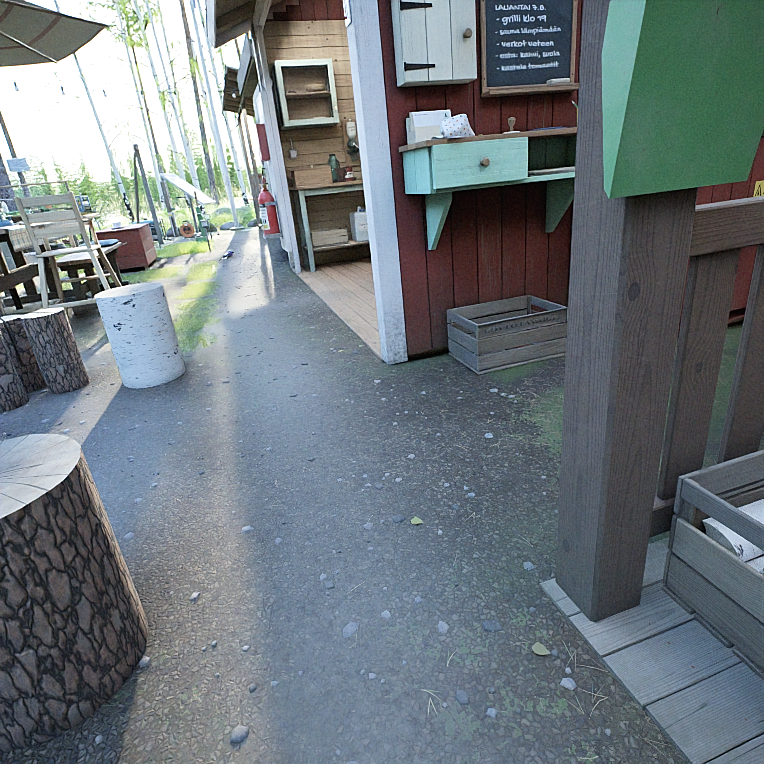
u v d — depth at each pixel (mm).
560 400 1802
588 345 773
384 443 1638
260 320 3317
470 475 1420
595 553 871
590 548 882
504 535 1179
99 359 2843
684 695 790
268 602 1058
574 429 854
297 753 771
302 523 1293
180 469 1610
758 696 778
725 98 587
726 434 952
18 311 4060
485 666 875
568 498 916
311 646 948
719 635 868
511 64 2006
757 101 603
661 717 763
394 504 1330
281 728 809
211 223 11544
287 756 769
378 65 1865
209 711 848
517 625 945
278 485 1467
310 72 4433
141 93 6070
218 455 1672
